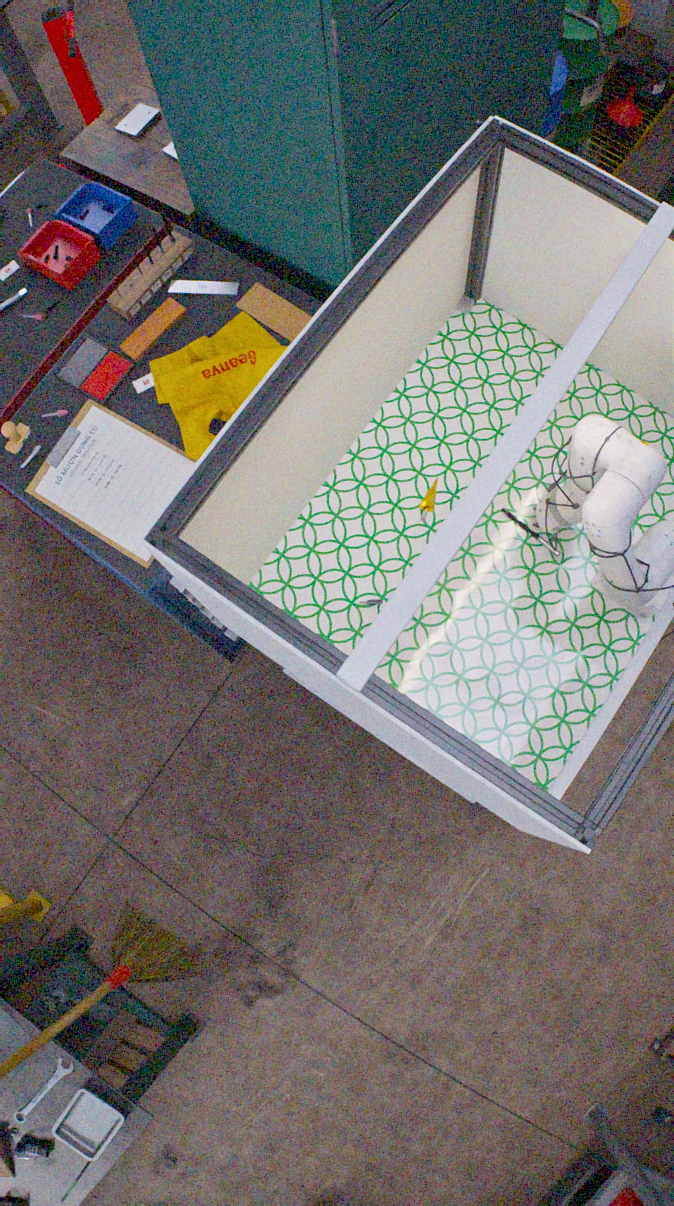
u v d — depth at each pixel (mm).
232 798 2501
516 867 2413
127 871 2469
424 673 1670
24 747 2565
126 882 2462
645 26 3030
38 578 2678
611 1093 2236
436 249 1465
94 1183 1538
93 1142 1559
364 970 2372
